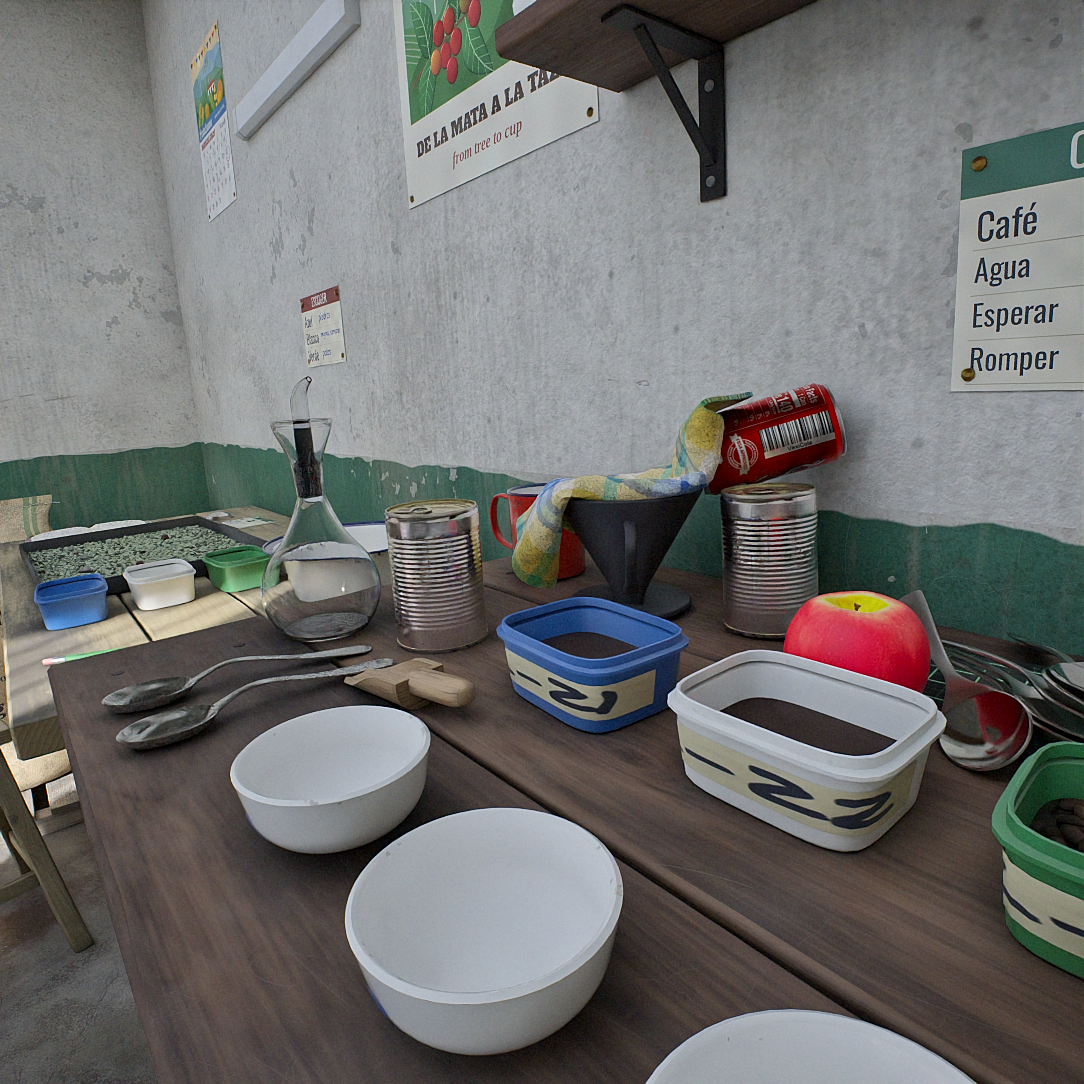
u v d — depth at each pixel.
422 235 1.034
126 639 0.856
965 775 0.338
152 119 2.086
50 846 1.694
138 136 2.070
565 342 0.835
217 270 1.846
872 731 0.344
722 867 0.286
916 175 0.504
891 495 0.565
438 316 1.041
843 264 0.560
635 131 0.696
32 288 1.961
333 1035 0.217
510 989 0.184
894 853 0.287
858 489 0.587
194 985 0.238
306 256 1.375
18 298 1.943
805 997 0.222
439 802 0.344
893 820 0.299
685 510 0.570
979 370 0.495
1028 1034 0.201
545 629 0.488
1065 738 0.327
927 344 0.522
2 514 1.789
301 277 1.413
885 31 0.499
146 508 2.243
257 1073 0.204
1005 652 0.481
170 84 1.908
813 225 0.573
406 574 0.532
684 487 0.535
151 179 2.112
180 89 1.842
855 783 0.274
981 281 0.483
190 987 0.237
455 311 1.004
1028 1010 0.209
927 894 0.262
